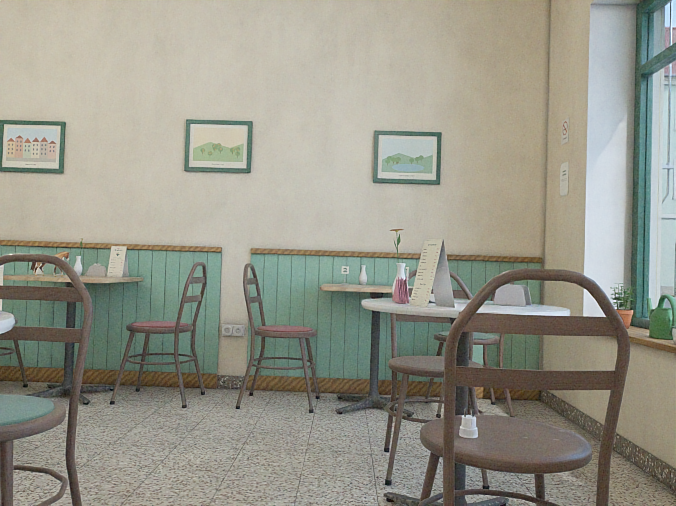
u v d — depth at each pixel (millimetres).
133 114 4204
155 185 4188
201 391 3922
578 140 3573
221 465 2556
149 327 3600
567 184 3724
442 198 4148
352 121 4174
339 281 4134
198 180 4184
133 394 3865
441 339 3631
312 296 4134
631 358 2829
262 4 4208
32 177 4206
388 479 2385
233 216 4172
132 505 2107
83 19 4229
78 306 4163
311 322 4130
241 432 3070
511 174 4144
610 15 3458
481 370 1259
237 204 4174
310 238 4158
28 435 1420
